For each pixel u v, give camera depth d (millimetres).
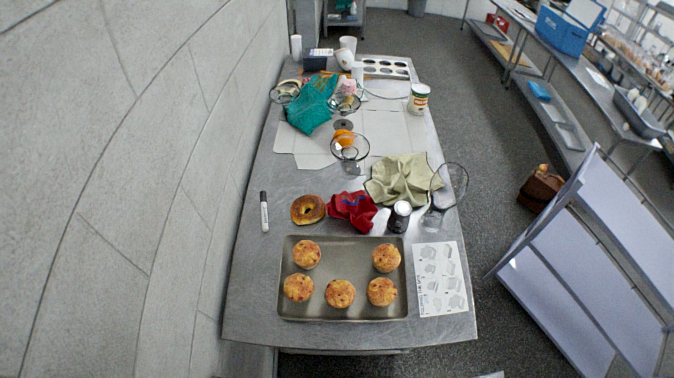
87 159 257
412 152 1022
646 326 768
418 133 1083
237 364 762
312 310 691
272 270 757
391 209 879
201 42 540
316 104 1063
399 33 3704
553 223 1210
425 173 962
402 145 1041
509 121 2571
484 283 1598
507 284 1406
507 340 1354
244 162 935
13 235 139
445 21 4237
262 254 785
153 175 421
